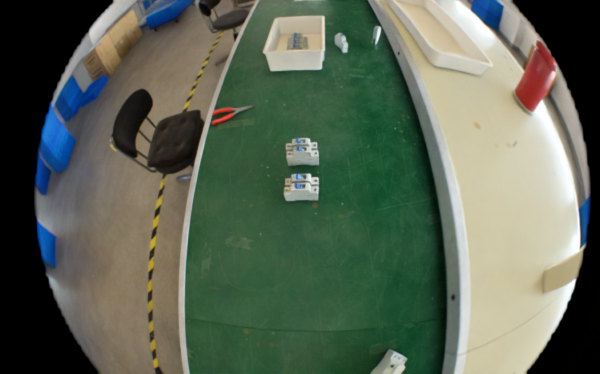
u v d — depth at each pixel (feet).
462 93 1.082
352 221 1.996
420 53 1.212
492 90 1.112
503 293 0.695
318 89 2.552
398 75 2.638
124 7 16.562
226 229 2.006
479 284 0.727
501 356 0.572
